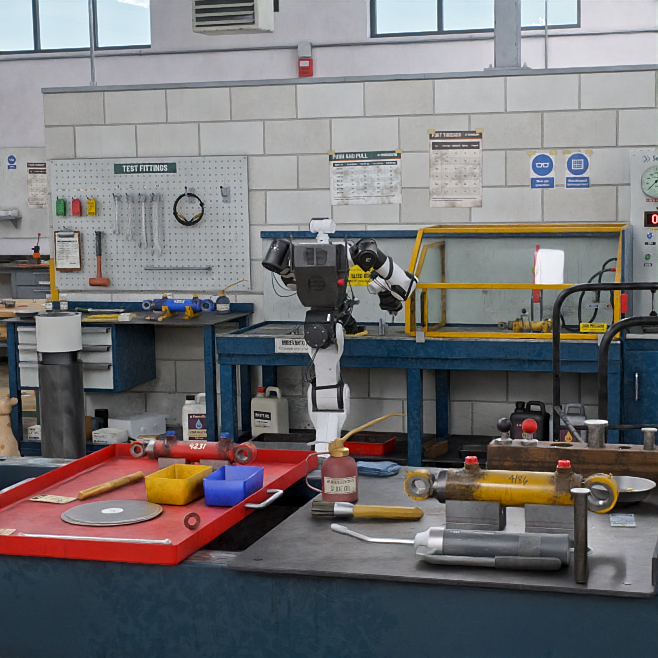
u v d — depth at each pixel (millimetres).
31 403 9268
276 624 2695
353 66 12192
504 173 7814
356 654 2655
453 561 2626
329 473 3140
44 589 2832
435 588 2595
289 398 8331
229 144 8257
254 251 8289
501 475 2855
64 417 7679
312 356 6935
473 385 8002
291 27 12311
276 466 3585
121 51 12793
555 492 2810
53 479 3413
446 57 11952
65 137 8552
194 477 3220
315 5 12227
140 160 8405
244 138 8226
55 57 12957
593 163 7670
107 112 8455
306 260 6789
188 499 3199
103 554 2756
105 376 7948
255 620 2707
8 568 2850
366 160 8029
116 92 8423
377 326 7925
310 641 2679
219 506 3175
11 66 13124
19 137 13184
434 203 7945
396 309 7265
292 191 8178
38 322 7658
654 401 7008
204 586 2729
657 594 2483
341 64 12220
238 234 8281
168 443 3492
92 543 2760
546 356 7016
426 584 2599
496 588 2562
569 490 2801
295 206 8183
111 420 8207
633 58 11515
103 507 3151
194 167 8312
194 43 12584
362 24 12127
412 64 12042
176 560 2718
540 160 7747
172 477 3327
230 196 8268
